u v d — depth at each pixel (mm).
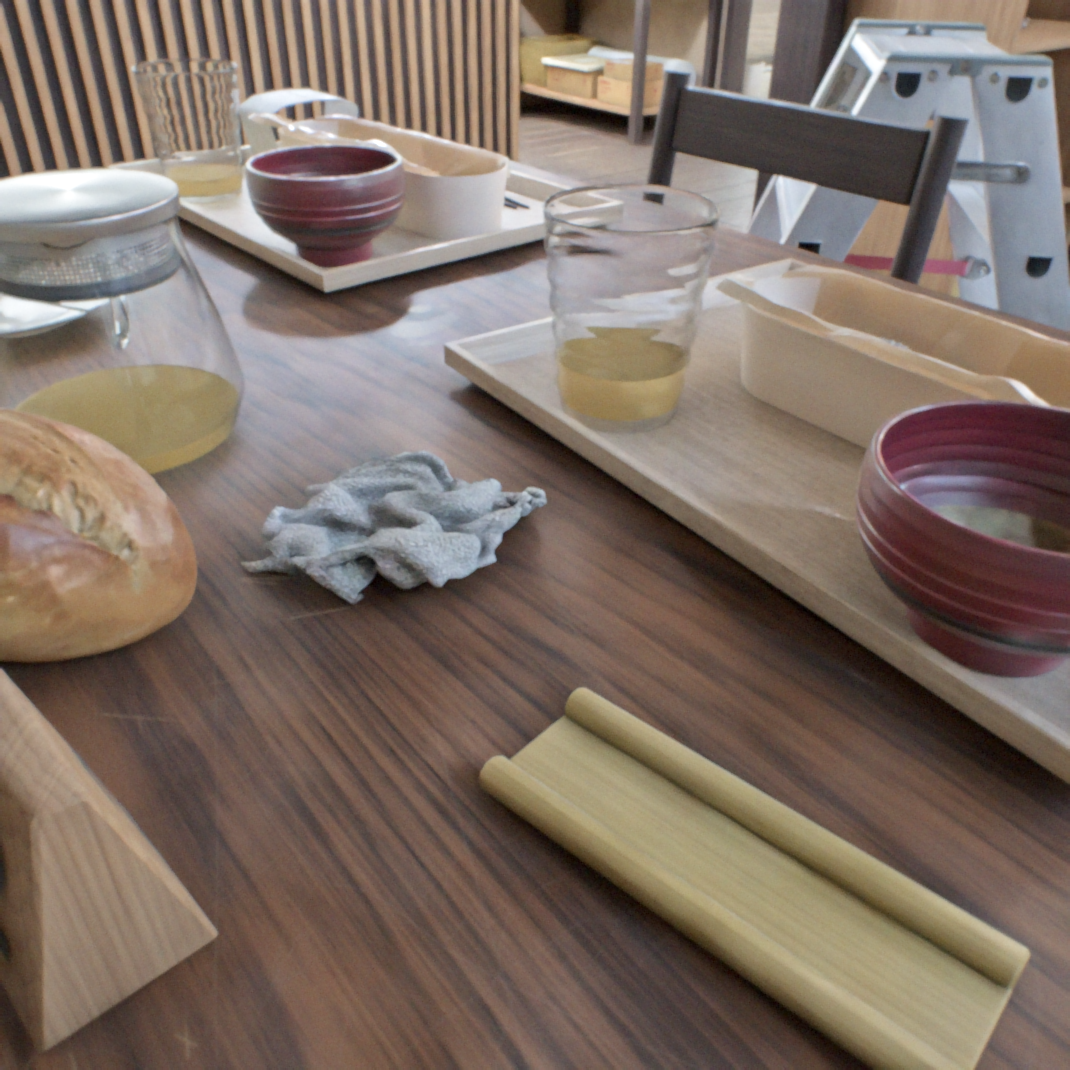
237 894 272
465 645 363
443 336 615
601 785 301
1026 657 336
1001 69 1208
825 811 298
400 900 271
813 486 451
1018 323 643
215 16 2470
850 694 342
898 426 363
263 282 697
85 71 2329
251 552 412
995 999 244
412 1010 244
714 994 248
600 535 426
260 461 478
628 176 3845
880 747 321
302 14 2593
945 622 319
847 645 365
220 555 410
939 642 350
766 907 265
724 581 398
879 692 343
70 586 324
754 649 362
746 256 758
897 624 366
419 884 275
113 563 332
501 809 298
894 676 350
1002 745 322
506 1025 241
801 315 459
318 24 2641
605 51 4702
